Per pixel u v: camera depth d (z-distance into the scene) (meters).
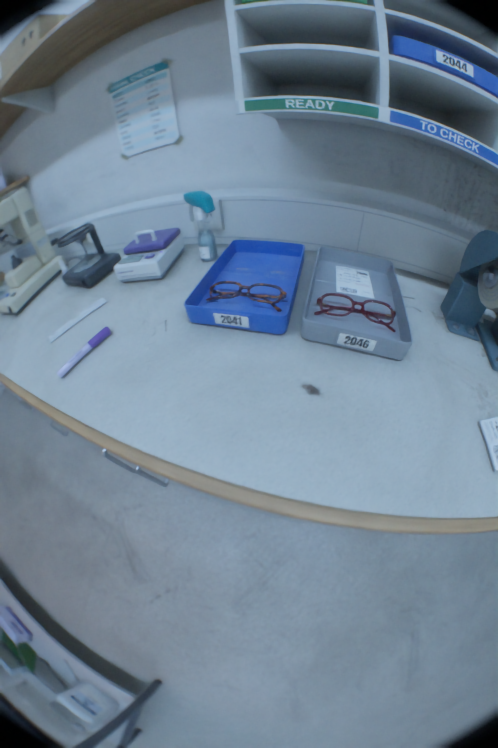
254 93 0.196
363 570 0.763
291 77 0.207
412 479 0.219
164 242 0.465
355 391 0.295
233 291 0.427
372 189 0.419
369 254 0.480
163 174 0.512
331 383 0.305
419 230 0.382
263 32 0.101
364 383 0.301
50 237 0.655
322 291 0.413
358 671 0.423
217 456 0.259
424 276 0.461
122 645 0.539
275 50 0.106
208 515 0.984
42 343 0.413
